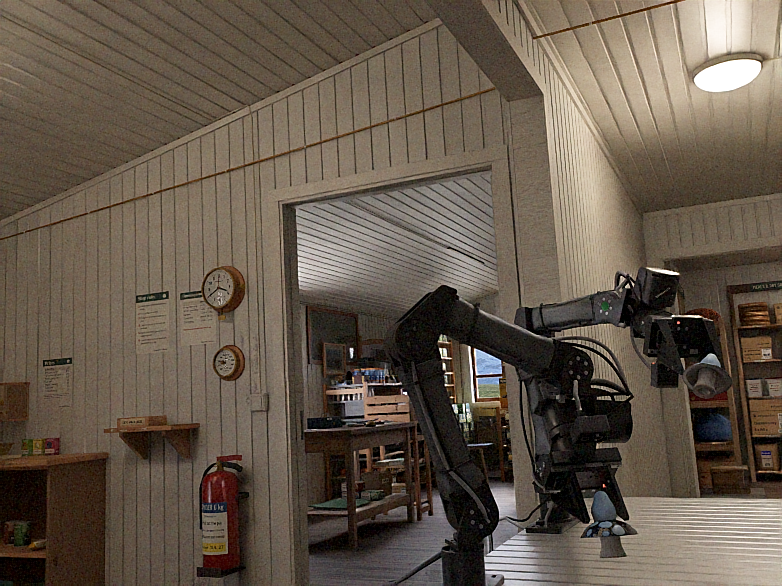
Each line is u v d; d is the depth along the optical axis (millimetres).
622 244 4411
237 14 2889
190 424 3453
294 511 3271
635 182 4826
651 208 5565
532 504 2821
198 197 3663
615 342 3708
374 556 5122
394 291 8323
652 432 4751
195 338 3575
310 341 7540
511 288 2942
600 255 3571
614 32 2770
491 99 3070
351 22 3106
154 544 3552
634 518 1610
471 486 1039
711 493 6594
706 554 1246
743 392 7987
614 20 2680
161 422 3527
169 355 3636
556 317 1554
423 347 1056
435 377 1068
